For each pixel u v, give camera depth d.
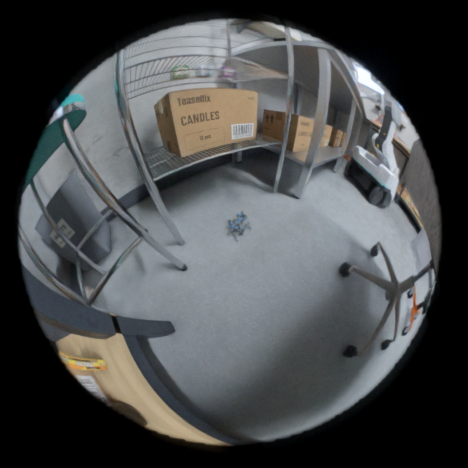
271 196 0.684
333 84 0.277
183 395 0.162
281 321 0.331
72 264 0.335
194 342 0.300
